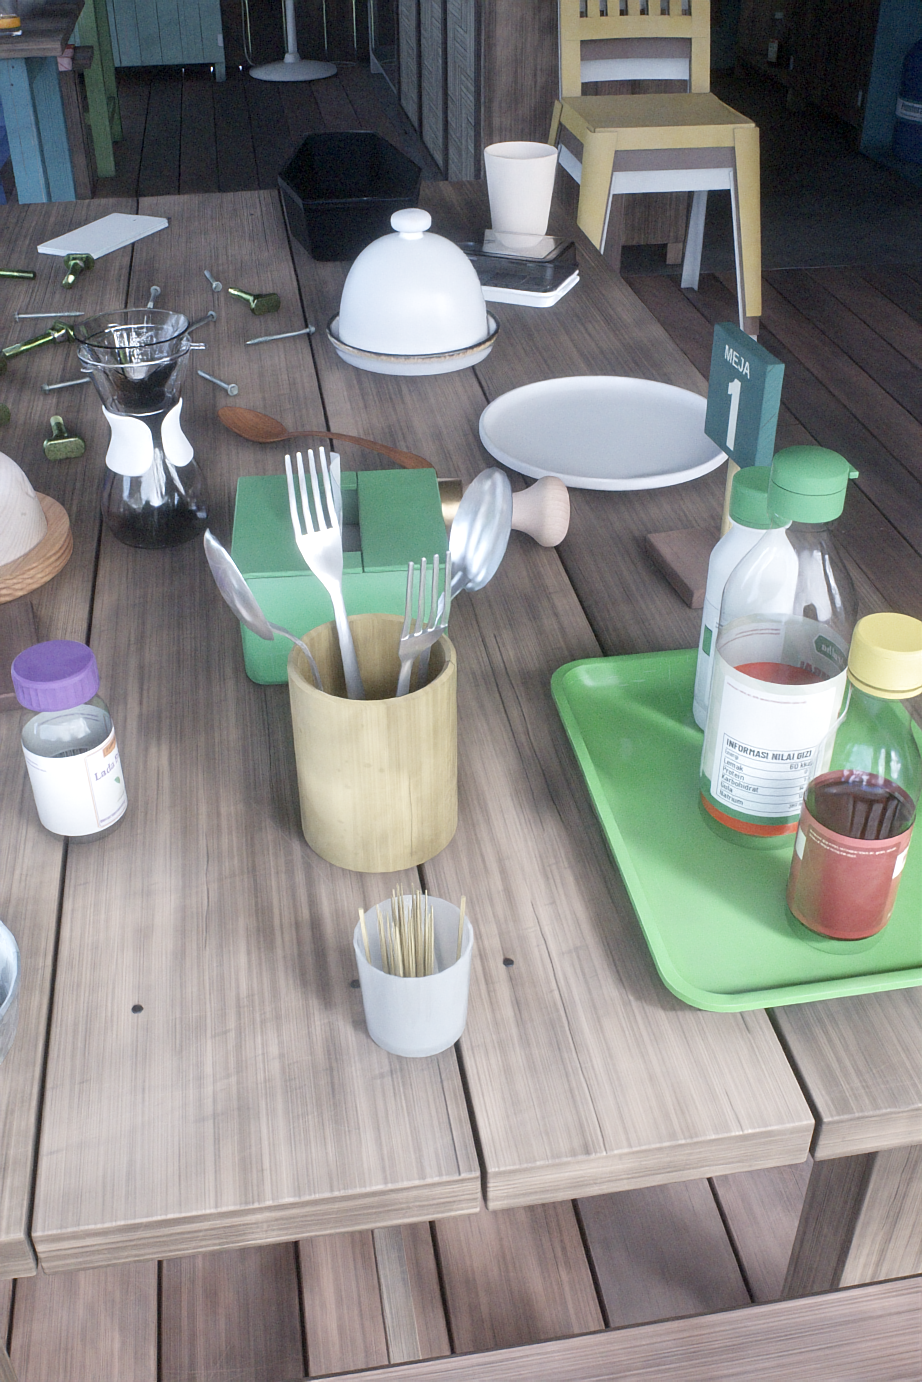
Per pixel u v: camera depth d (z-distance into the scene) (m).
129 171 4.673
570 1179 0.540
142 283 1.403
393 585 0.767
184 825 0.698
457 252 1.194
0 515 0.875
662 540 0.918
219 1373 1.209
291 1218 0.524
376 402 1.146
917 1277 0.425
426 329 1.177
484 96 3.468
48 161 3.292
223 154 4.864
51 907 0.649
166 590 0.891
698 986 0.602
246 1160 0.532
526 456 1.041
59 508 0.948
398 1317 1.087
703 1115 0.550
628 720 0.767
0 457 0.899
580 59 3.175
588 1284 1.282
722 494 1.005
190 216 1.605
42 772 0.657
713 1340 0.409
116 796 0.682
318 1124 0.547
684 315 3.465
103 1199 0.517
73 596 0.885
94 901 0.652
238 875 0.667
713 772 0.663
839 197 4.397
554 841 0.689
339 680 0.687
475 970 0.616
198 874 0.668
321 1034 0.585
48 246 1.489
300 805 0.686
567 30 3.138
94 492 1.009
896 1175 0.721
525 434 1.074
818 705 0.622
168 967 0.617
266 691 0.797
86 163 4.254
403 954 0.565
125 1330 1.242
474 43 3.422
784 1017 0.593
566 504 0.913
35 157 2.784
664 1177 0.551
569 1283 1.283
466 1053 0.577
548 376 1.192
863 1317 0.414
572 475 0.988
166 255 1.481
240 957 0.622
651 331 1.285
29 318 1.319
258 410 1.132
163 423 0.895
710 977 0.607
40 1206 0.514
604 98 3.183
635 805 0.706
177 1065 0.571
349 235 1.436
